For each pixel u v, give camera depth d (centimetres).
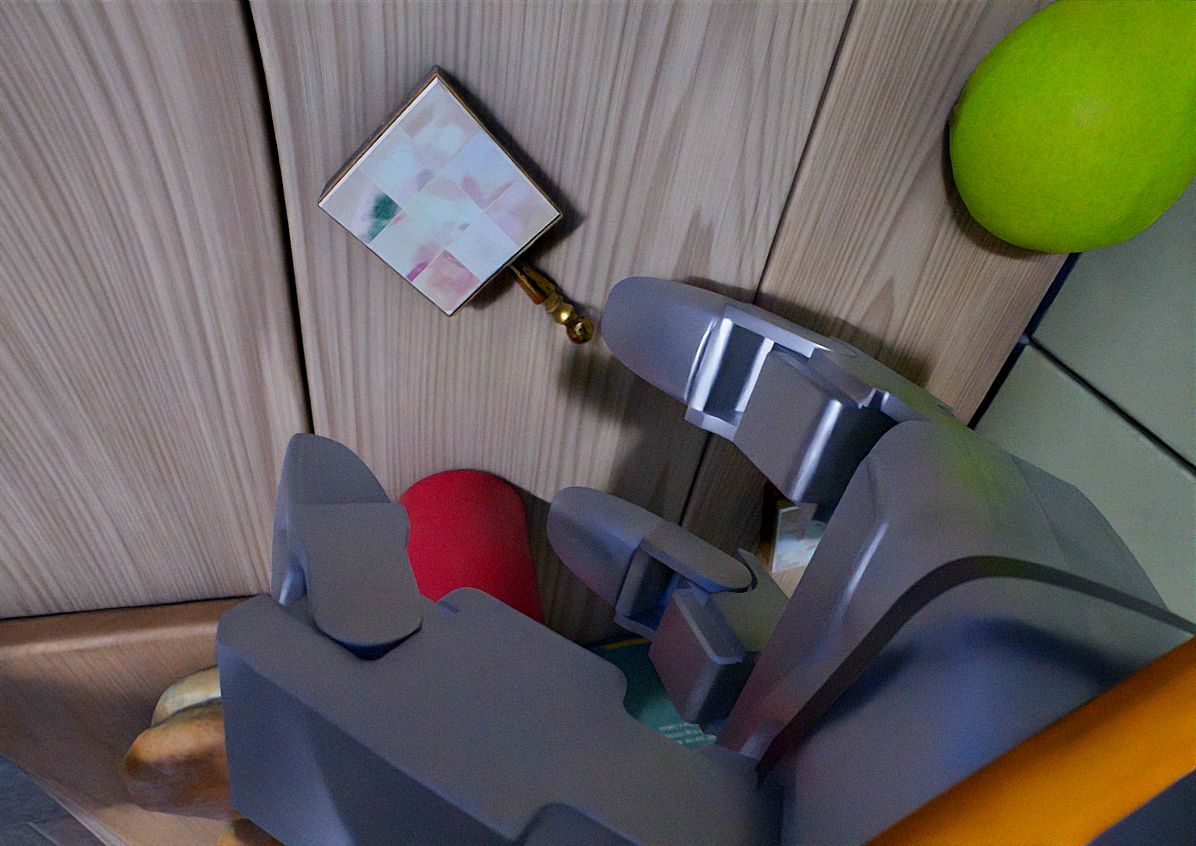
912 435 7.8
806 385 10.5
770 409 11.3
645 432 24.8
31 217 14.3
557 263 19.1
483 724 5.6
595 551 15.6
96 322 16.1
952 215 21.8
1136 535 22.8
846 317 23.7
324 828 5.8
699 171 18.3
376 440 21.4
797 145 18.6
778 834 5.6
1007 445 28.4
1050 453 26.3
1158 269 21.6
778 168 18.9
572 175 17.4
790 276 21.8
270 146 14.8
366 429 21.0
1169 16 13.9
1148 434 22.7
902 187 20.5
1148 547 22.3
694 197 18.9
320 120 14.6
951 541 5.9
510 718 5.7
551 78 15.5
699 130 17.5
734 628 13.1
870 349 25.2
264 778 5.9
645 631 15.9
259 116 14.2
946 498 6.5
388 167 14.3
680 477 27.1
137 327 16.5
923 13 16.8
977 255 23.4
